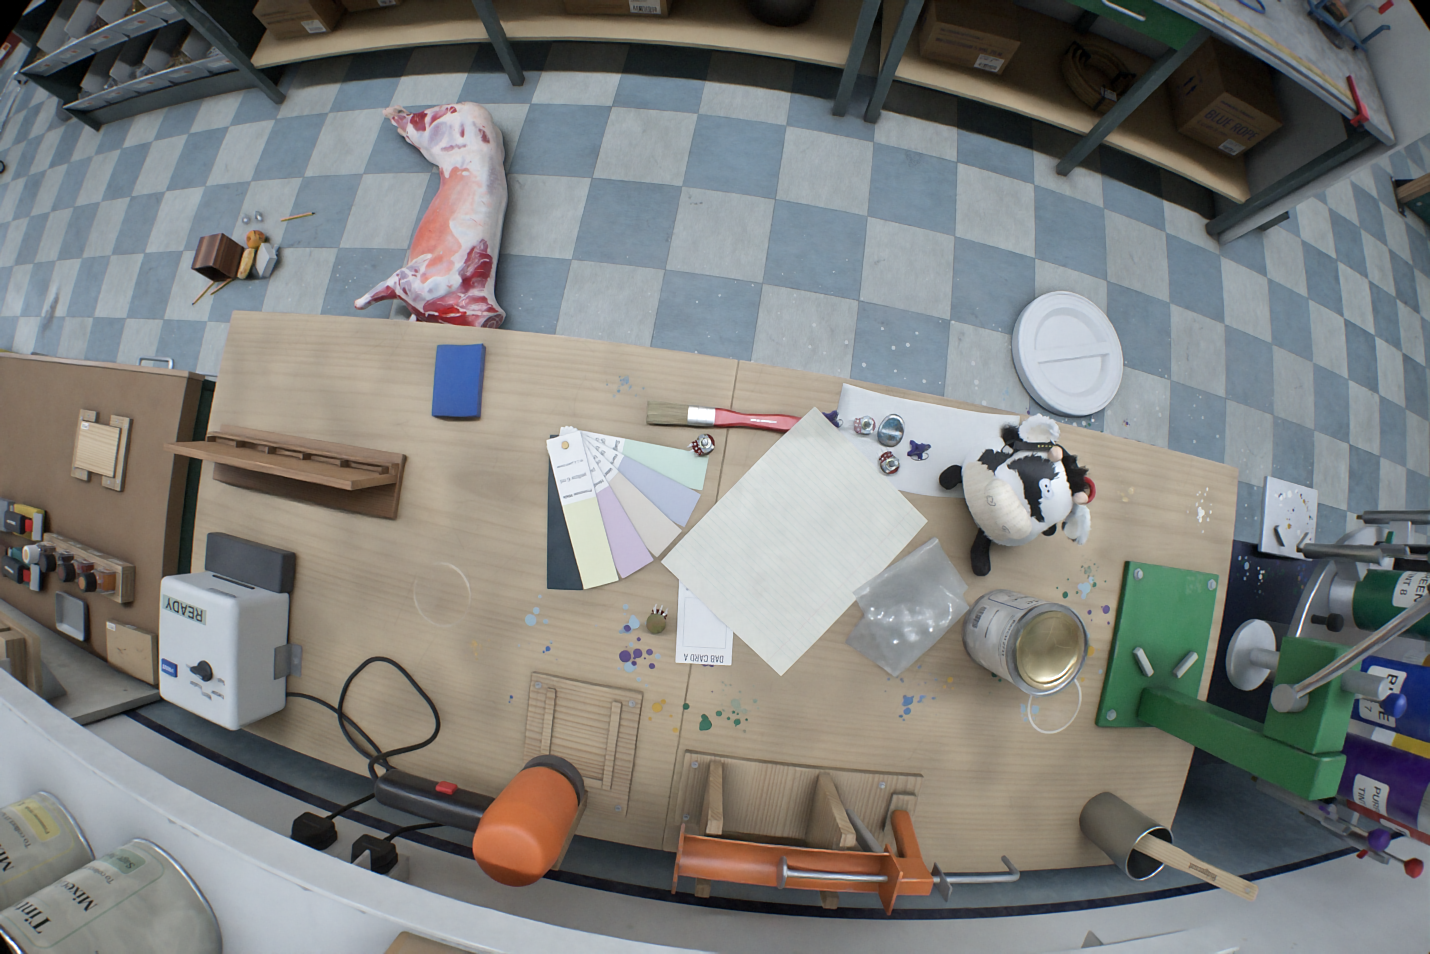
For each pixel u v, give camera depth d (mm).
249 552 668
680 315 1628
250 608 608
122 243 1638
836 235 1640
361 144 1650
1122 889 646
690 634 701
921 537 709
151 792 249
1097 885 665
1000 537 643
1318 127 1094
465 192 1470
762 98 1658
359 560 704
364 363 714
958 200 1648
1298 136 1188
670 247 1636
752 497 709
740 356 1625
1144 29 949
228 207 1642
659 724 699
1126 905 604
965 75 1440
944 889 502
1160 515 712
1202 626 692
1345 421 1633
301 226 1638
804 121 1655
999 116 1662
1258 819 814
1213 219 1608
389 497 696
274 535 705
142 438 709
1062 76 1445
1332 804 519
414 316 1564
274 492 696
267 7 1275
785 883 534
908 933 578
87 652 691
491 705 699
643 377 715
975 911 622
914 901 648
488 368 714
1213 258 1651
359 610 702
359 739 695
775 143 1651
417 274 1454
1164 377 1631
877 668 703
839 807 592
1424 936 325
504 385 714
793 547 706
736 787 683
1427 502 1624
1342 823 486
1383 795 444
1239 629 530
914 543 709
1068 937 550
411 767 694
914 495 711
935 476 710
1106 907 606
